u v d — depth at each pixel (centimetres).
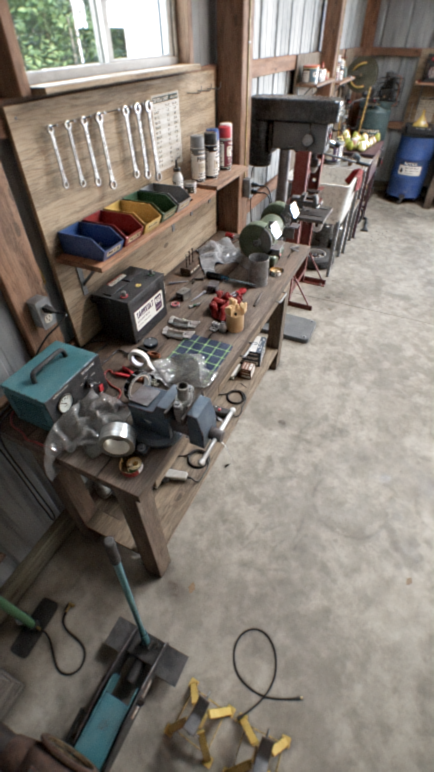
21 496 153.0
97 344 153.3
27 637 154.4
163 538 157.0
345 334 304.0
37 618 159.6
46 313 125.2
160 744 130.1
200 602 164.3
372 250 416.3
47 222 118.5
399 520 189.5
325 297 345.6
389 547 179.7
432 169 523.0
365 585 167.6
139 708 134.8
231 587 168.6
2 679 127.0
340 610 160.6
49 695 140.7
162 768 125.4
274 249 179.7
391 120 507.9
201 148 167.7
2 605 132.0
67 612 162.0
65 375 115.3
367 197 464.3
